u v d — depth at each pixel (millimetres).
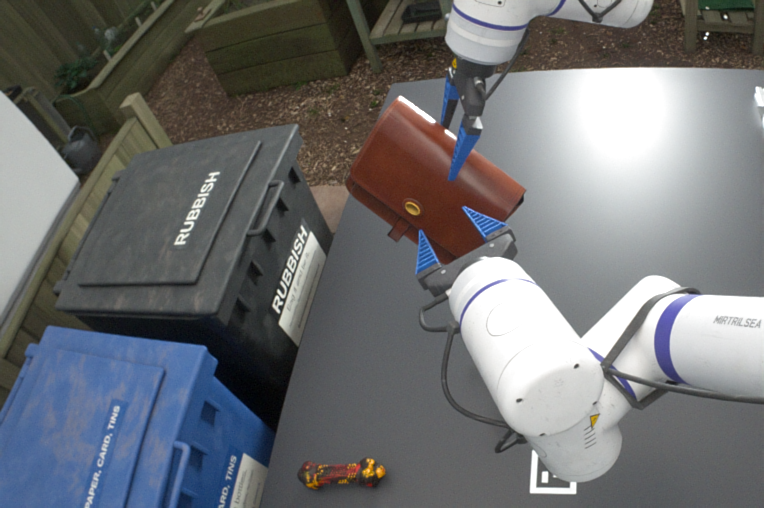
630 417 1090
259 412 1714
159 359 1015
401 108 823
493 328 543
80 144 3143
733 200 1350
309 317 1318
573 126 1562
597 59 3008
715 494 983
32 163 1497
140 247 1193
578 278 1281
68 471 873
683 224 1328
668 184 1402
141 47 3603
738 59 2885
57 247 1463
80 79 3518
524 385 488
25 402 1001
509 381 496
